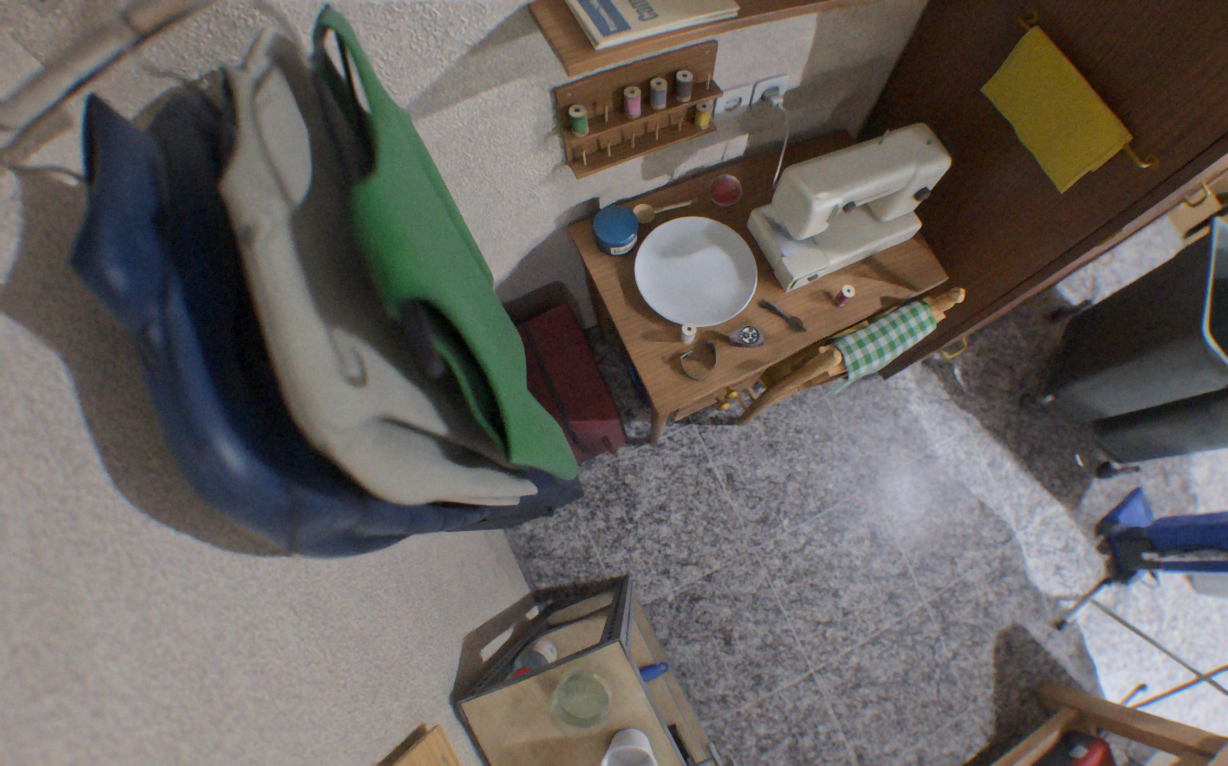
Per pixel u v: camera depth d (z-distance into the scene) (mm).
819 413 1782
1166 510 1674
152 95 429
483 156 833
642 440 1757
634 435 1761
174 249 299
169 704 282
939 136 900
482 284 665
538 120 812
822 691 1546
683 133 946
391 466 353
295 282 292
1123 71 563
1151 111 551
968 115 913
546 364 1267
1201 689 1460
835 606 1618
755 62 884
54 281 311
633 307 1081
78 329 331
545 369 1263
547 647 1065
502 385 464
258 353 417
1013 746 1464
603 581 1642
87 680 224
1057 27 629
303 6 450
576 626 1138
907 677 1550
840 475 1728
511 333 815
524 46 659
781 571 1650
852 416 1779
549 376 1259
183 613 344
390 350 443
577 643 1128
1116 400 1374
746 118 1045
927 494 1710
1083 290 1923
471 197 916
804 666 1569
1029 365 1832
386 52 565
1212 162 494
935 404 1791
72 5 289
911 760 1471
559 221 1122
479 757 719
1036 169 819
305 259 310
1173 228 2038
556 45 567
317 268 327
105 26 168
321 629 531
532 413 561
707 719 1527
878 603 1618
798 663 1572
